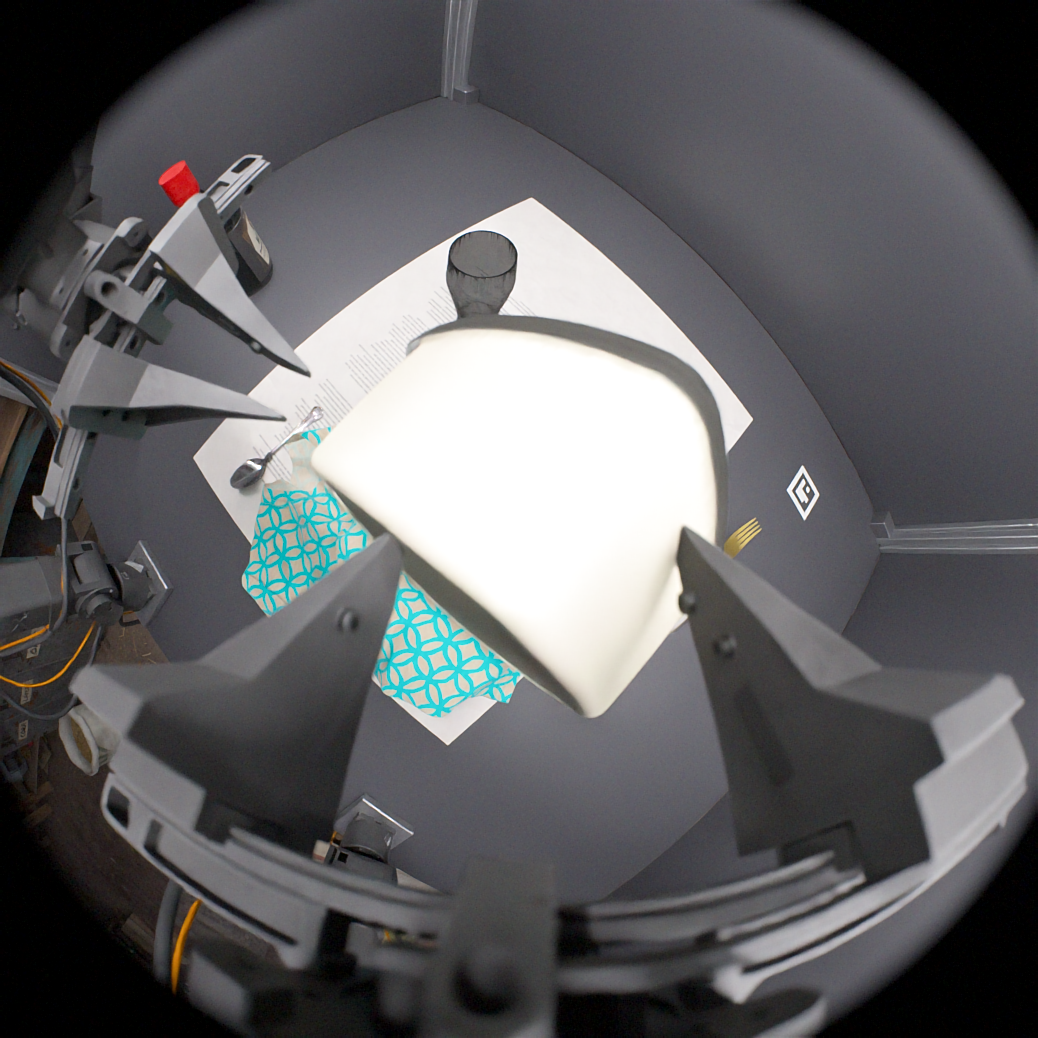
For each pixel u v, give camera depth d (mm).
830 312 371
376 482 85
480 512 73
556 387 85
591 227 446
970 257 128
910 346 290
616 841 417
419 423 92
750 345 483
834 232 274
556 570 69
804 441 494
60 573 164
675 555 96
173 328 337
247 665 50
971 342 196
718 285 480
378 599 87
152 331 83
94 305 57
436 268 406
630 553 81
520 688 405
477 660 332
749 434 472
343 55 214
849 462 516
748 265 425
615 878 415
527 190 433
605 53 233
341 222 385
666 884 369
